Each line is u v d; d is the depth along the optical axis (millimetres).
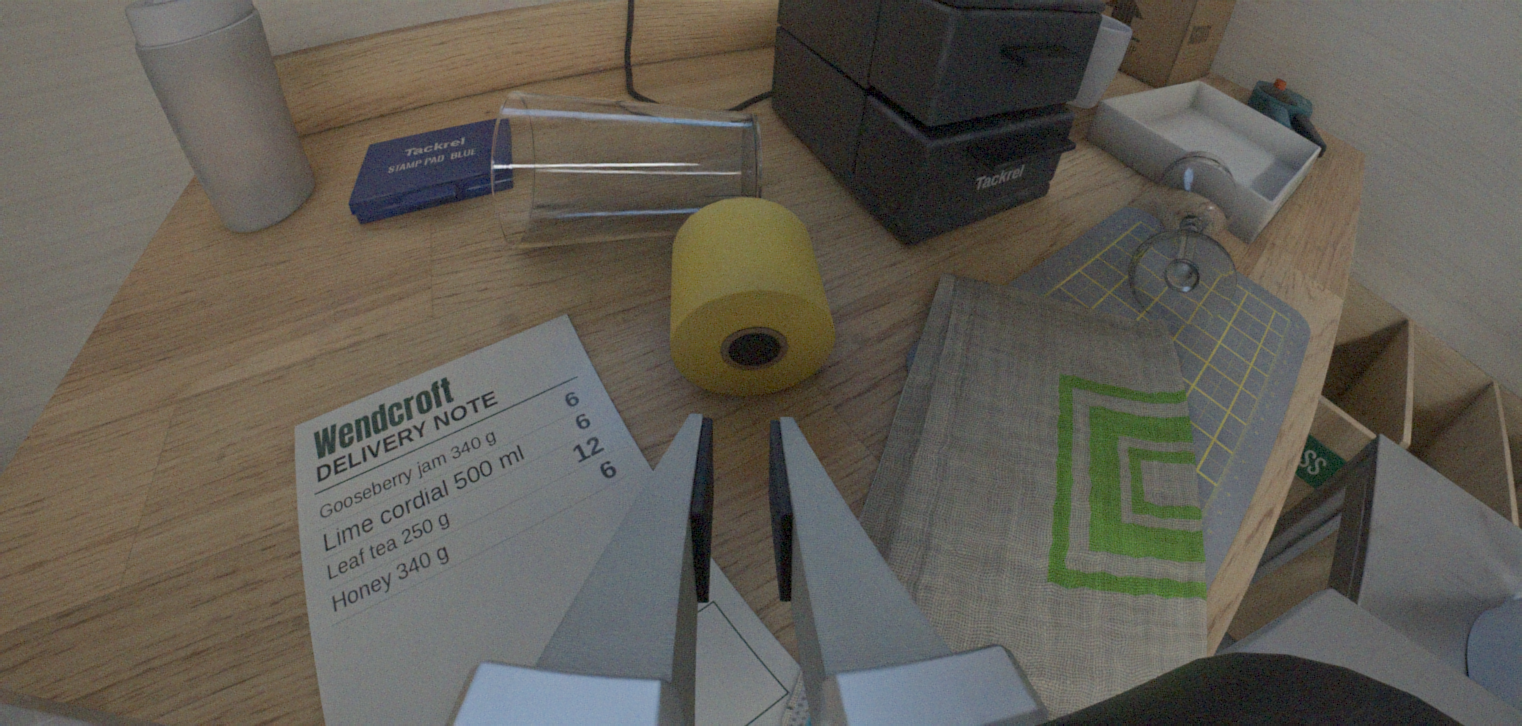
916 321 274
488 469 147
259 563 77
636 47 462
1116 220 394
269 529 87
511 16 362
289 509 96
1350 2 758
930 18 257
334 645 72
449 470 139
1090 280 326
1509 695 141
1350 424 571
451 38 331
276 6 219
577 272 246
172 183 187
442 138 281
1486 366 650
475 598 107
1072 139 514
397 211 234
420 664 82
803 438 93
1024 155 304
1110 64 555
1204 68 862
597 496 155
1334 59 807
